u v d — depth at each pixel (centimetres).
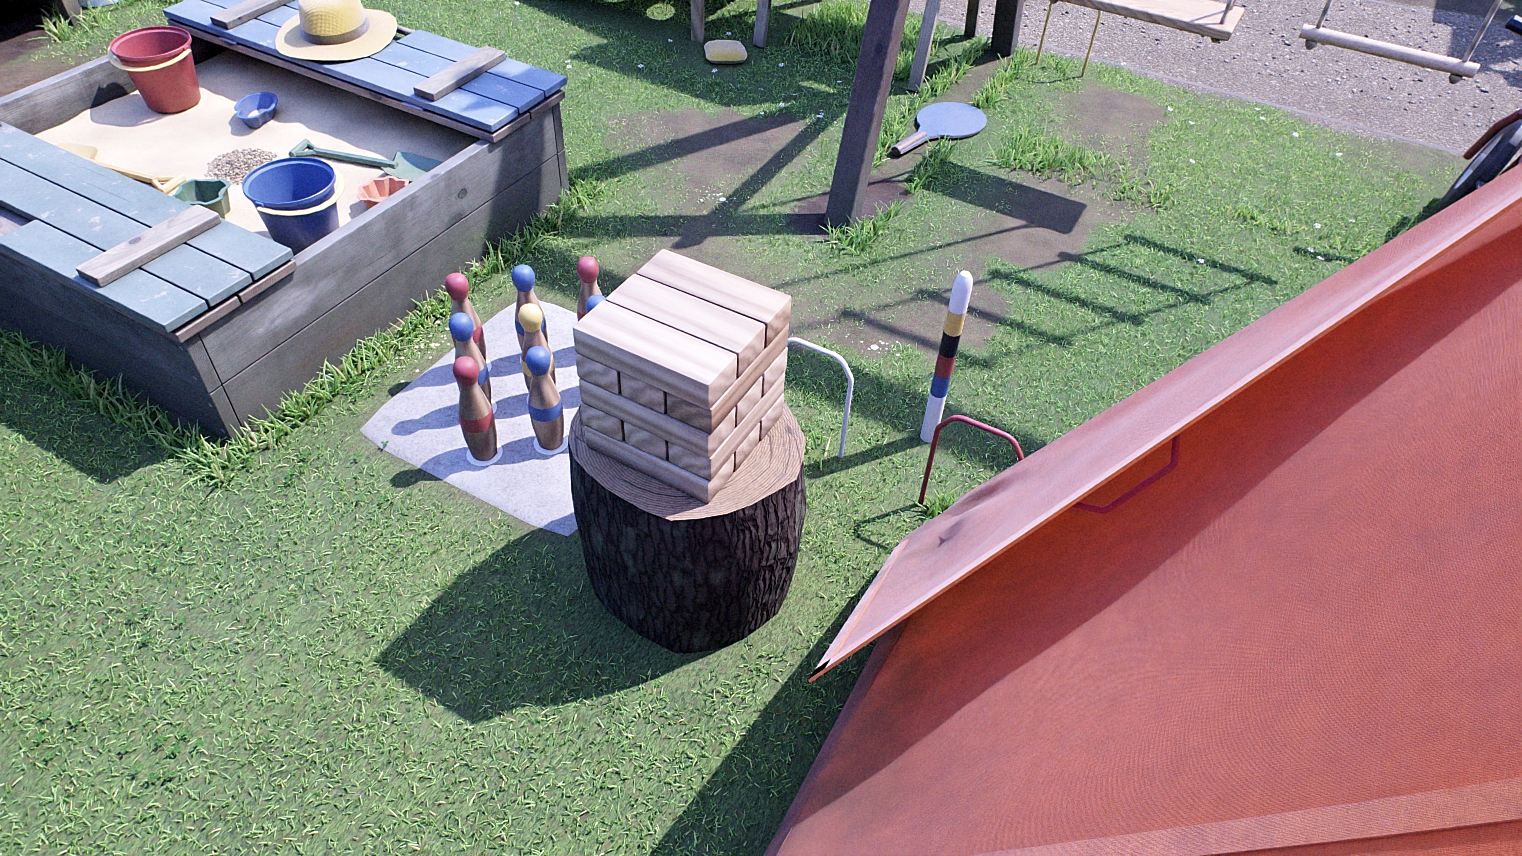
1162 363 215.3
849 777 124.0
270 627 160.0
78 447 185.9
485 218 227.5
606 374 130.8
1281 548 88.3
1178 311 228.6
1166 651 91.7
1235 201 263.3
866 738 128.2
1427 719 62.3
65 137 231.5
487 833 138.2
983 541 124.8
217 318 172.9
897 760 118.0
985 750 103.6
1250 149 283.4
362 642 158.8
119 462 183.6
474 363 171.7
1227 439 110.3
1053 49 325.4
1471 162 261.0
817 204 254.4
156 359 180.9
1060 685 101.8
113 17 314.8
